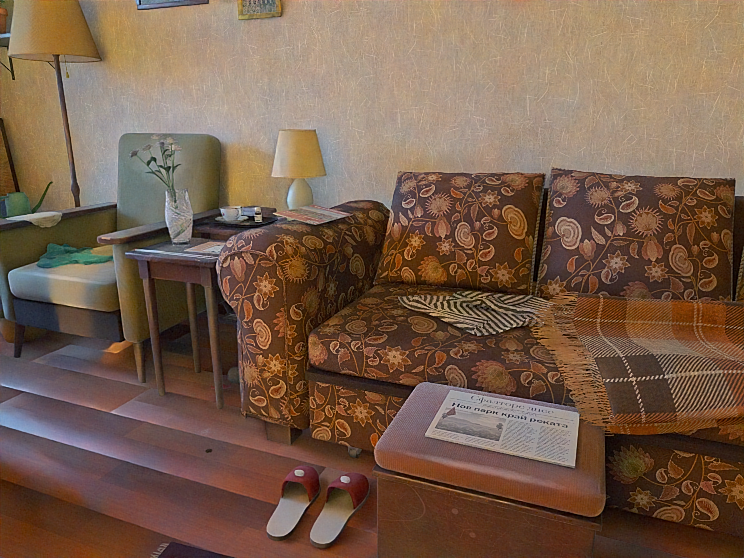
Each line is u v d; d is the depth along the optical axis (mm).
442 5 2177
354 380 1561
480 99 2212
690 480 1294
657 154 2027
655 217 1691
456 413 1215
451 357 1431
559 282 1801
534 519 1028
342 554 1328
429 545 1132
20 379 2232
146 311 2149
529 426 1163
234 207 2386
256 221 2337
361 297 1891
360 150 2458
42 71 3042
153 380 2221
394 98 2342
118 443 1787
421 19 2220
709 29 1876
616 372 1244
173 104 2771
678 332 1415
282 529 1390
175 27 2656
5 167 3138
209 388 2154
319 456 1716
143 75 2796
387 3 2254
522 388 1370
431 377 1458
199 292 2432
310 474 1537
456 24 2175
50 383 2197
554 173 1941
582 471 1029
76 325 2221
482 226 1888
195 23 2610
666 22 1916
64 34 2565
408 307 1756
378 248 2100
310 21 2396
